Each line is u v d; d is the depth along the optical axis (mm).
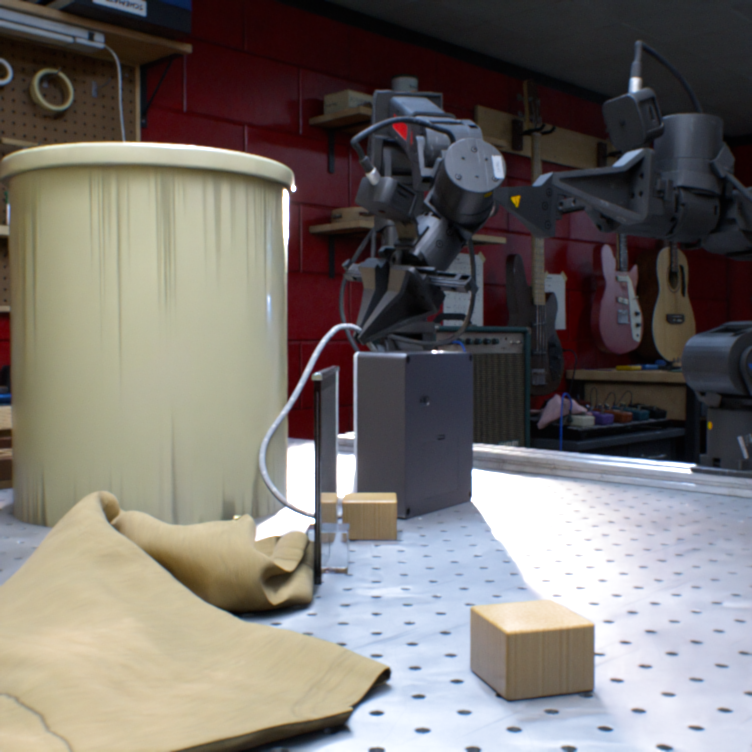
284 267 876
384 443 828
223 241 794
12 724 336
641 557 679
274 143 2791
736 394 989
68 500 779
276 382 855
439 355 863
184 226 776
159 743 338
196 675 420
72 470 777
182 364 778
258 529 781
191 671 422
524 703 406
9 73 2161
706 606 553
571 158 3838
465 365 904
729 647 479
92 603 476
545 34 3230
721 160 894
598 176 817
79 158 759
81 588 490
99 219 765
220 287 793
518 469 1121
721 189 908
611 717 390
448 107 3332
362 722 386
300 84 2856
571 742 366
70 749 321
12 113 2210
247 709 383
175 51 2334
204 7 2609
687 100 4120
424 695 415
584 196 808
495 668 417
